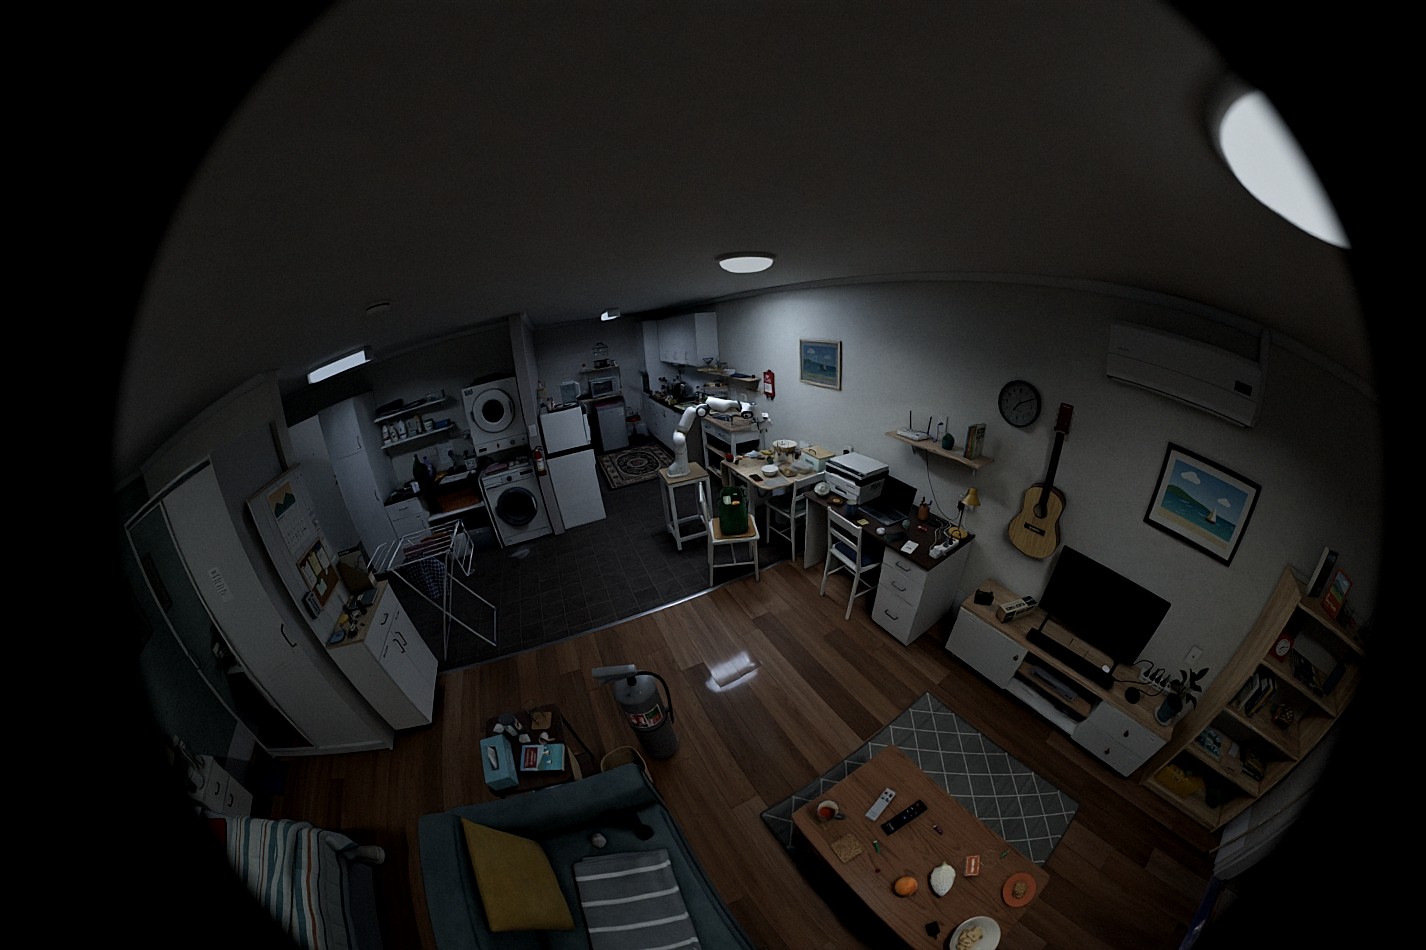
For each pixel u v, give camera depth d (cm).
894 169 58.8
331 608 115.4
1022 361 162.8
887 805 101.3
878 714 181.5
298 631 82.8
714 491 466.6
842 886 87.2
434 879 35.6
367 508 250.1
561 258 125.4
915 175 60.0
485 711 172.1
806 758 160.9
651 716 144.8
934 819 91.0
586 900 62.7
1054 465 153.0
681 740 173.1
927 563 195.6
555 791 94.8
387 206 33.8
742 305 399.2
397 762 115.3
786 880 99.6
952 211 79.3
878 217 97.4
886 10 13.8
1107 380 121.7
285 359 79.7
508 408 314.7
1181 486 93.5
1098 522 140.7
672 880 76.5
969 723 162.6
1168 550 102.8
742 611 271.6
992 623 174.5
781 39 21.4
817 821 99.1
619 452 623.7
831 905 85.5
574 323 559.6
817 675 213.2
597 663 222.5
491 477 322.1
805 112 39.5
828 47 22.3
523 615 260.2
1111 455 128.6
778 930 76.1
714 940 55.9
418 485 281.7
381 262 56.5
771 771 155.1
